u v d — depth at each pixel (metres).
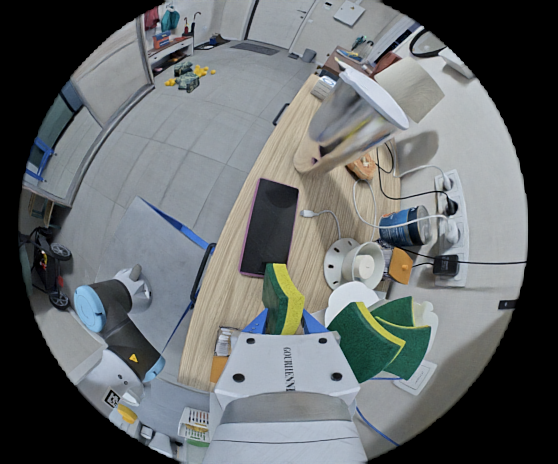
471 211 0.145
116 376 0.068
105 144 0.761
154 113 0.935
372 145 0.148
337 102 0.123
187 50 0.965
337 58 0.409
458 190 0.182
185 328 0.838
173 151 0.967
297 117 0.309
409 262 0.249
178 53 0.944
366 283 0.240
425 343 0.079
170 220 0.581
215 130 1.075
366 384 0.206
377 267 0.243
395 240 0.283
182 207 0.950
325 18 0.638
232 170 1.072
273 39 1.419
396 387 0.134
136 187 0.860
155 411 0.455
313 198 0.286
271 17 0.848
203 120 1.058
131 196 0.843
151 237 0.336
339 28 0.774
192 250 0.363
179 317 0.327
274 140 0.283
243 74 1.248
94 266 0.666
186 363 0.183
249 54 1.363
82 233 0.645
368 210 0.324
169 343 0.776
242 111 1.164
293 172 0.283
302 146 0.235
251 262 0.233
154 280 0.323
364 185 0.332
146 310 0.301
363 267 0.228
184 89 1.038
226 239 0.237
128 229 0.316
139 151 0.882
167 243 0.347
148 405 0.461
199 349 0.197
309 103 0.331
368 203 0.327
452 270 0.154
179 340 0.805
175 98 1.004
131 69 0.450
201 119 1.054
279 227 0.251
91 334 0.464
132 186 0.850
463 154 0.157
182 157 0.983
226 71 1.200
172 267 0.343
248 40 1.466
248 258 0.233
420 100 0.176
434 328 0.107
